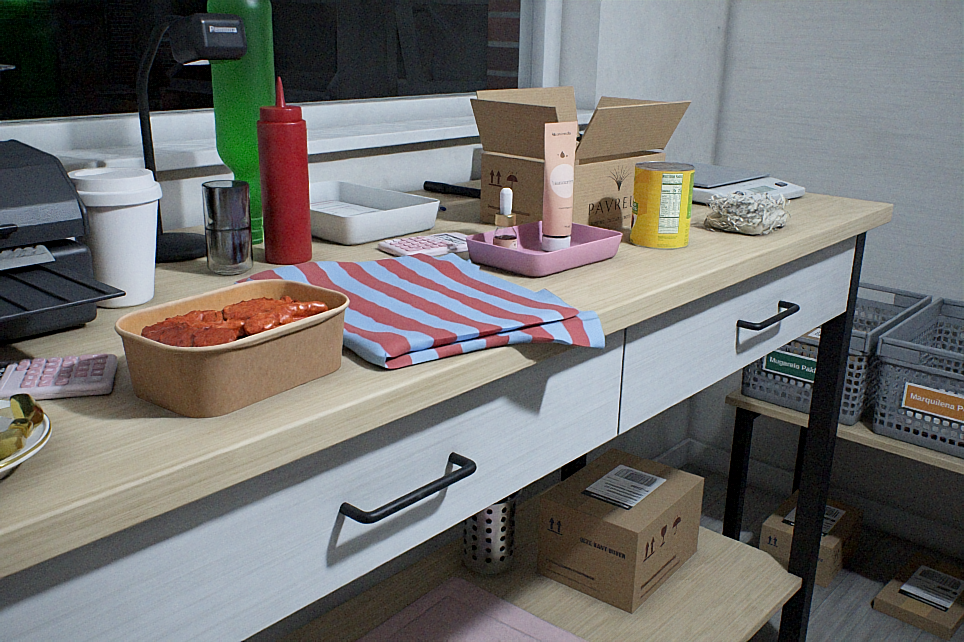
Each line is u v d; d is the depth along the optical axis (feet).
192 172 4.171
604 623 5.213
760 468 8.122
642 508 5.398
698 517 5.842
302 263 3.275
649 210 3.872
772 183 5.152
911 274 6.967
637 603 5.330
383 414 2.375
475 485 2.903
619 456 6.041
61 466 1.929
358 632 5.091
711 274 3.588
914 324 6.254
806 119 7.239
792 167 7.395
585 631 5.141
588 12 6.241
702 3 7.128
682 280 3.440
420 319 2.808
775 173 7.499
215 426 2.132
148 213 2.920
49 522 1.751
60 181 2.675
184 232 3.835
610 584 5.342
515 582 5.576
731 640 5.092
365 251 3.763
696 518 5.817
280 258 3.517
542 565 5.629
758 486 8.174
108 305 2.954
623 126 4.025
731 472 6.674
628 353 3.438
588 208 4.103
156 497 1.917
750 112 7.528
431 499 2.754
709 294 3.831
